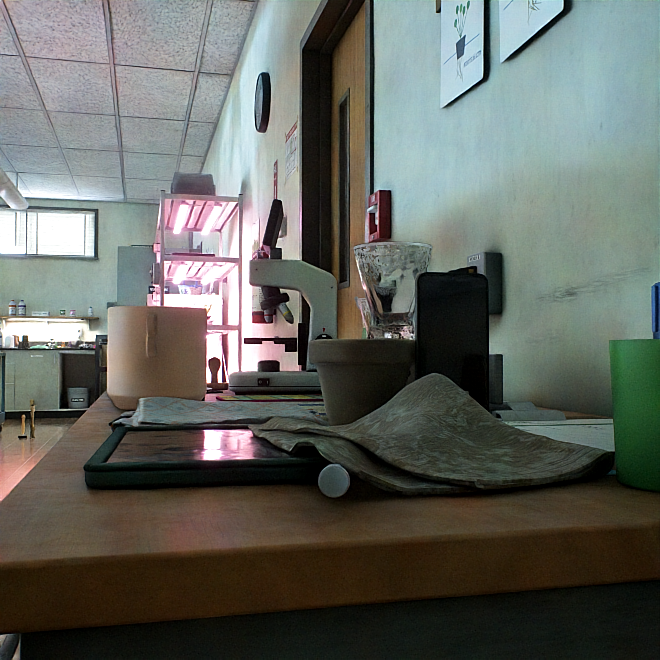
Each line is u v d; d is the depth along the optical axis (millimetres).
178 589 323
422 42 1835
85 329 10302
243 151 5084
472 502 432
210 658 340
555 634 382
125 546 333
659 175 990
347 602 341
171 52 5244
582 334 1160
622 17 1069
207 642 340
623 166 1064
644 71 1021
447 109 1681
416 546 350
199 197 4607
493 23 1463
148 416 787
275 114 3866
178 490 469
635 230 1037
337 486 372
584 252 1156
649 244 1008
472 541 357
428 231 1787
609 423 872
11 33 4939
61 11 4615
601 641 389
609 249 1094
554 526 372
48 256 10178
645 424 466
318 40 3083
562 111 1220
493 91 1461
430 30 1784
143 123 6869
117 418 932
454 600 370
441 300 753
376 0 2201
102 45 5125
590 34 1145
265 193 4161
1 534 355
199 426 717
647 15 1016
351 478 514
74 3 4509
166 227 5735
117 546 333
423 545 351
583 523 379
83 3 4509
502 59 1395
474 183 1541
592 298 1135
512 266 1380
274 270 1581
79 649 327
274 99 3898
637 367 470
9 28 4850
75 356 10235
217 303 5887
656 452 462
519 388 1351
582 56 1165
